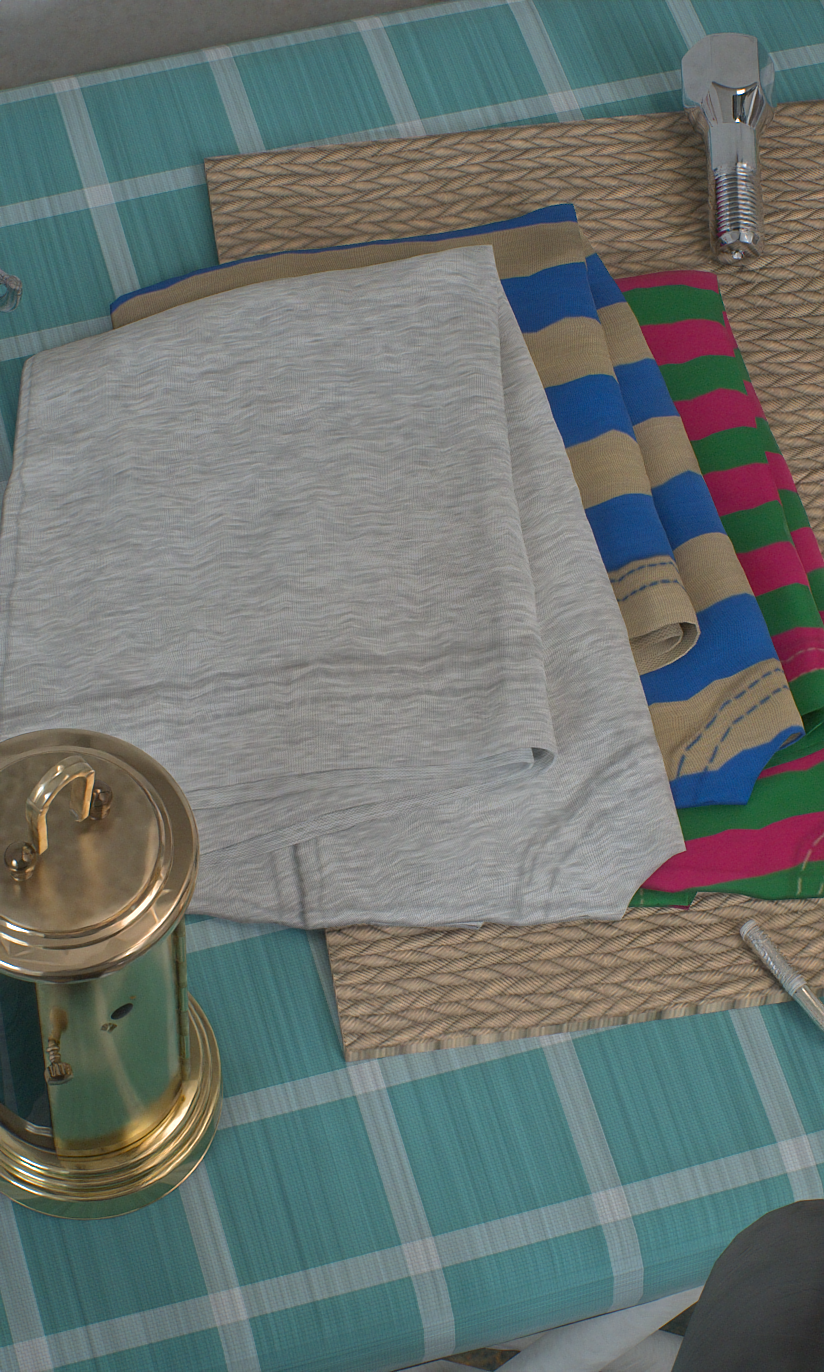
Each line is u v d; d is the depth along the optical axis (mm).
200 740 717
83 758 615
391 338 763
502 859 708
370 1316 667
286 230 815
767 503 754
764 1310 204
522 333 776
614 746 712
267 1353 663
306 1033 699
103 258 814
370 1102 691
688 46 862
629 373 772
